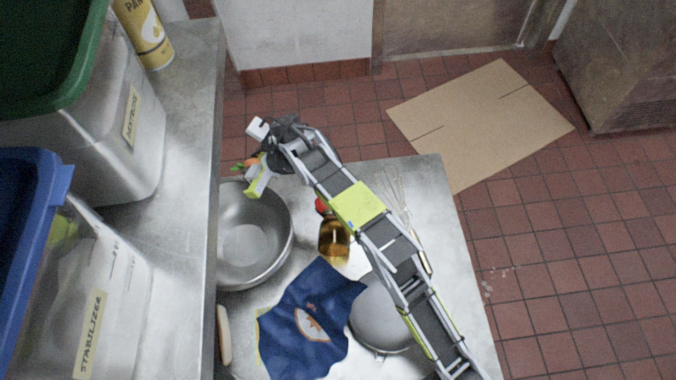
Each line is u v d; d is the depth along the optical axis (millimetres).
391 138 2272
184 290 428
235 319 904
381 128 2308
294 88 2471
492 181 2123
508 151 2208
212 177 508
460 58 2577
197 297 424
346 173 715
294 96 2439
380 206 664
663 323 1748
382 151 2229
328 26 2163
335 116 2357
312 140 2274
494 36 2501
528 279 1860
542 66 2532
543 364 1678
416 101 2395
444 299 918
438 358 679
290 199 1053
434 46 2514
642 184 2098
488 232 1980
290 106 2400
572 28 2233
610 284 1840
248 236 984
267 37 2175
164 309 419
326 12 2085
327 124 2330
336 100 2417
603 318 1765
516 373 1664
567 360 1684
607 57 1987
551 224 1995
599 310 1783
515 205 2052
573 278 1857
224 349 831
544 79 2476
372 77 2507
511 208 2043
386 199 1048
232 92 2375
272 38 2185
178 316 415
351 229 647
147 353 397
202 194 486
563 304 1800
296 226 1015
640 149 2208
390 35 2398
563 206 2043
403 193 1029
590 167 2155
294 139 778
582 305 1796
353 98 2423
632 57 1825
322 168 731
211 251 468
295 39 2207
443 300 917
